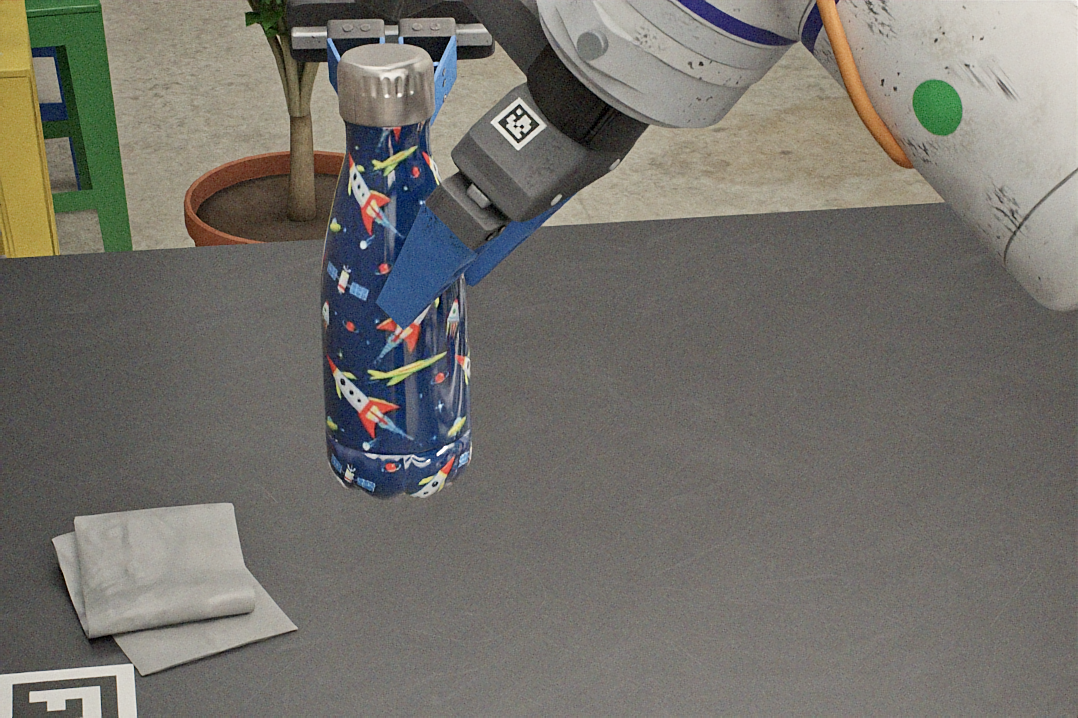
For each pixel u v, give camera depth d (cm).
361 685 155.8
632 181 439.7
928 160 93.0
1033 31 89.7
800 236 212.4
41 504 173.6
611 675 157.1
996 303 202.2
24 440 181.1
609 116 102.6
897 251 210.2
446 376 111.7
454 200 103.3
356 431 112.2
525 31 104.2
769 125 462.1
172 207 427.6
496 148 102.8
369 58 108.1
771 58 99.8
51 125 418.1
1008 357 194.3
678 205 431.4
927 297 202.9
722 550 169.8
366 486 113.1
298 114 362.2
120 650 158.7
